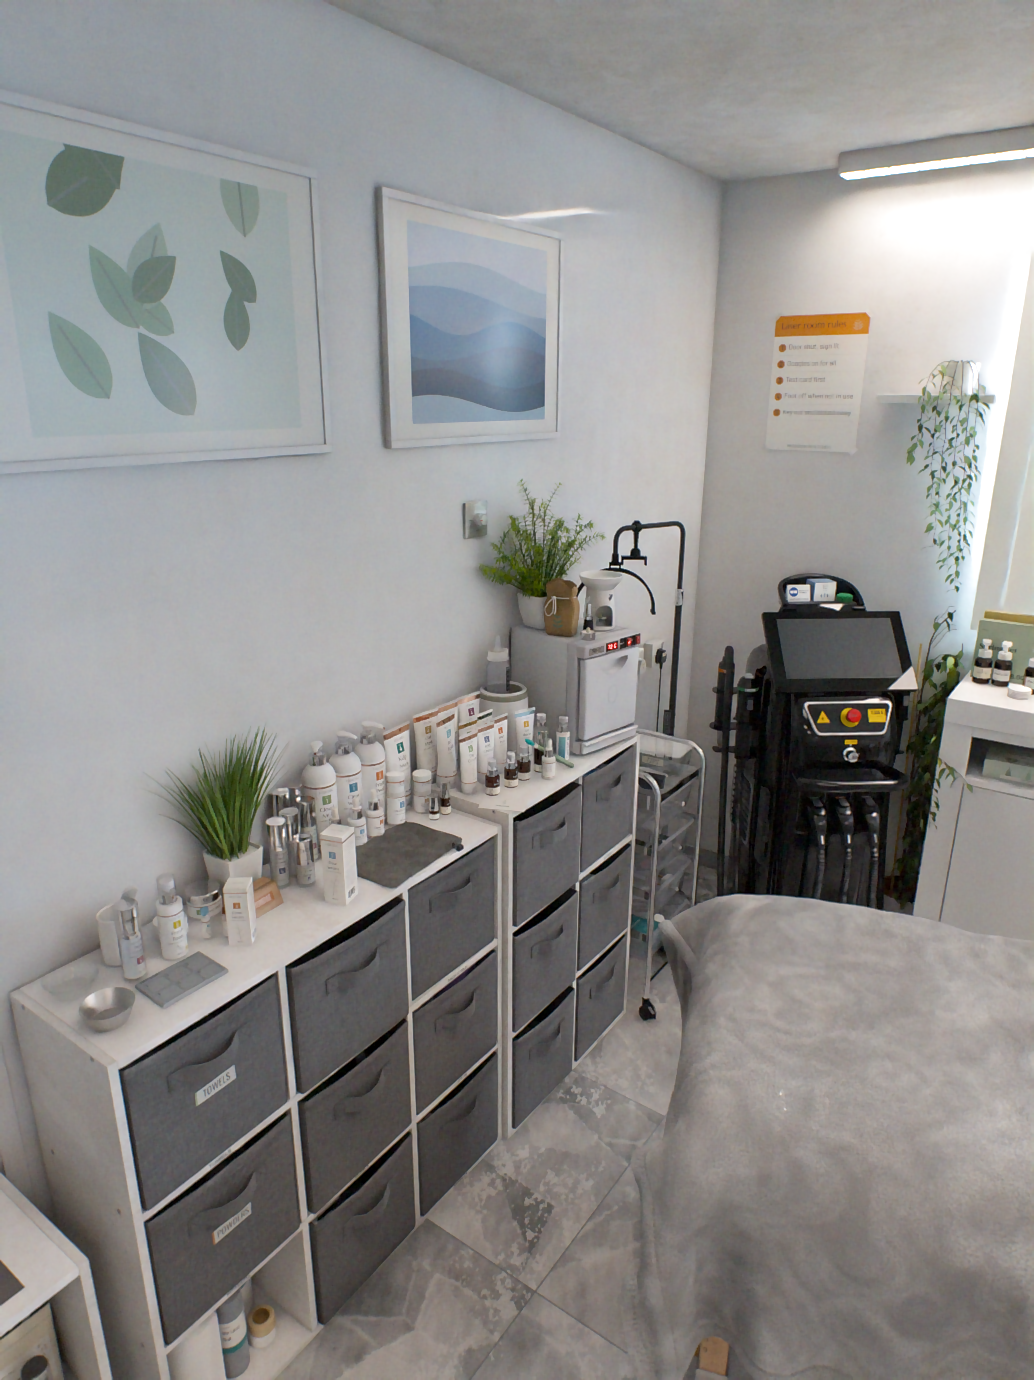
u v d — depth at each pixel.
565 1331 1.805
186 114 1.408
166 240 1.406
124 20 1.305
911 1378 1.237
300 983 1.551
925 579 2.855
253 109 1.500
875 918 1.766
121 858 1.563
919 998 1.559
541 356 2.260
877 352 2.771
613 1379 1.717
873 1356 1.245
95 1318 1.317
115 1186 1.372
